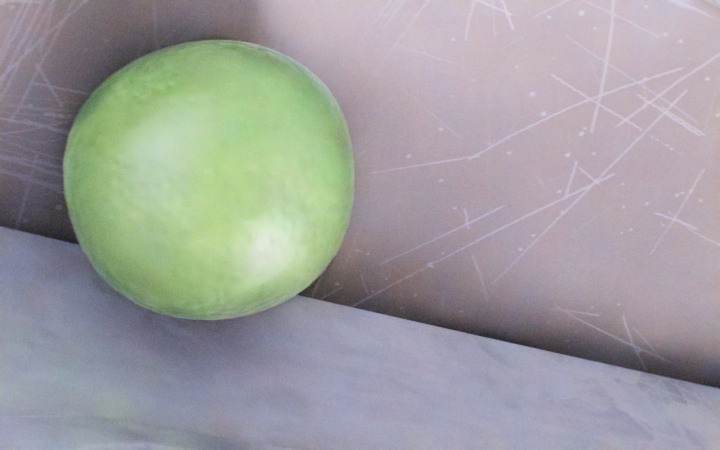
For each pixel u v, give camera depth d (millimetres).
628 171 310
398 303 310
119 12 246
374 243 297
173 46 236
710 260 337
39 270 241
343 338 274
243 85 226
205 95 224
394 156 286
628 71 293
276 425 239
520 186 302
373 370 270
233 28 256
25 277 238
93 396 220
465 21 272
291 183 229
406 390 270
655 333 346
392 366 275
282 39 261
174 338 245
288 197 229
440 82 279
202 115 224
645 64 294
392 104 278
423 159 289
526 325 328
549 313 328
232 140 224
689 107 305
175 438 213
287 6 257
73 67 249
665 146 310
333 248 241
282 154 228
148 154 225
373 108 277
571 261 321
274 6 256
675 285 338
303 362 260
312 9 259
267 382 248
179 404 230
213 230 226
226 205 226
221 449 216
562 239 316
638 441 299
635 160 309
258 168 226
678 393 330
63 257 249
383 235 297
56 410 213
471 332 323
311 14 260
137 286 232
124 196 227
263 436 234
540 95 289
